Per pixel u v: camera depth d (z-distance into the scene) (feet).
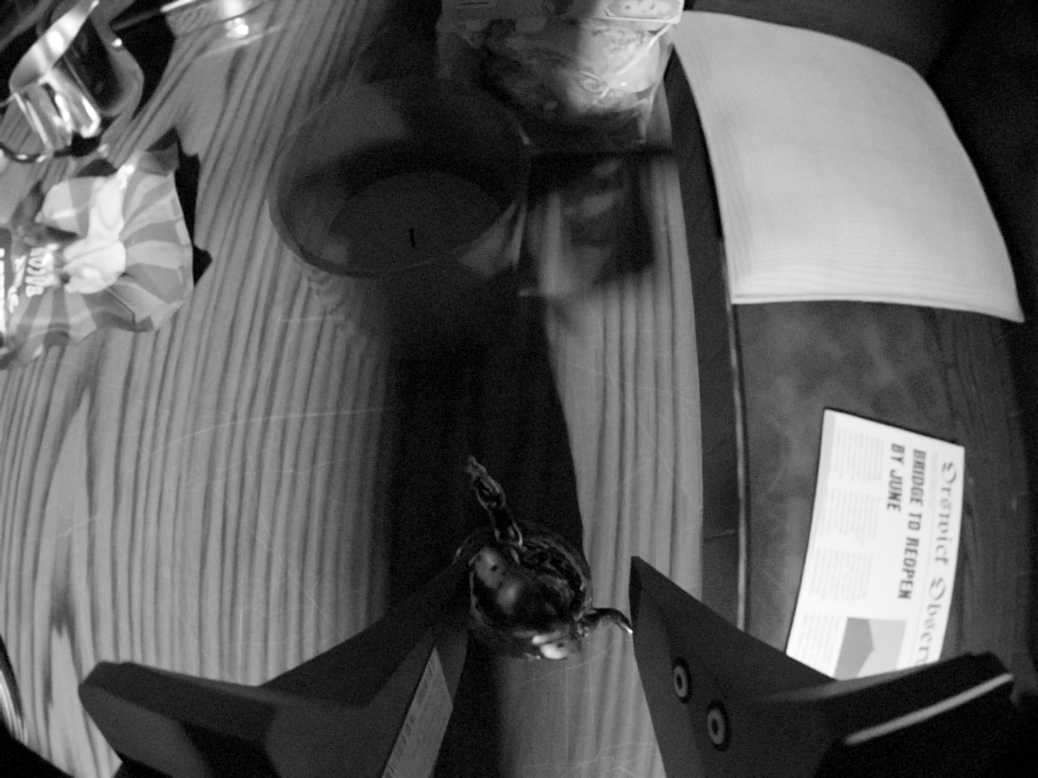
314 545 0.614
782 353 1.728
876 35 2.019
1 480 0.601
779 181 1.544
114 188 0.731
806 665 0.216
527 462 0.659
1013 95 1.475
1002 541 1.627
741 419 1.796
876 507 1.527
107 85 0.717
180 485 0.628
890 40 2.018
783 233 1.500
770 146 1.573
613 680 0.571
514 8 0.553
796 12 2.033
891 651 1.350
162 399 0.667
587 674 0.573
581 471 0.657
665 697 0.281
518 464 0.658
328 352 0.698
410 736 0.246
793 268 1.497
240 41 0.929
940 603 1.399
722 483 2.091
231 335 0.702
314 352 0.697
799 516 1.542
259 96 0.863
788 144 1.560
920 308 1.819
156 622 0.561
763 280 1.527
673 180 0.810
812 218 1.494
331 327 0.710
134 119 0.857
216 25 0.957
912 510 1.521
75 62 0.622
